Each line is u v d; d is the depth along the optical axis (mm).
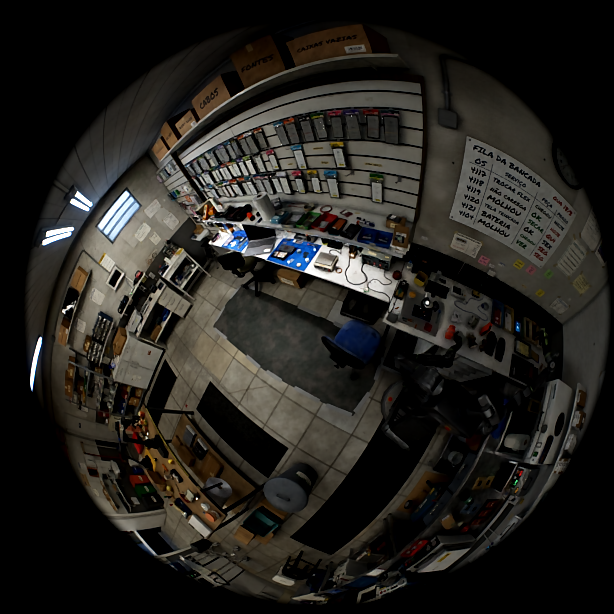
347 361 1279
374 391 1769
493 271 871
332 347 1251
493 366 857
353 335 1631
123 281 1852
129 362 1950
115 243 1494
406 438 924
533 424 471
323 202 1276
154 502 982
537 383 404
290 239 1782
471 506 384
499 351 867
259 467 1591
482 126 246
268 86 406
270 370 2128
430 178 699
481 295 1094
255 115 704
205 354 2448
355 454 1504
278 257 1683
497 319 965
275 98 549
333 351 1304
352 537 918
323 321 2255
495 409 356
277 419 1845
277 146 925
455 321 1061
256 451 1695
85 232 863
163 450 980
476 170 473
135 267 2001
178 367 2469
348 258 1525
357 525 1020
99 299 1459
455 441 1129
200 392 2187
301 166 1023
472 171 495
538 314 728
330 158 889
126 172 1075
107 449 1149
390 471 1317
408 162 682
